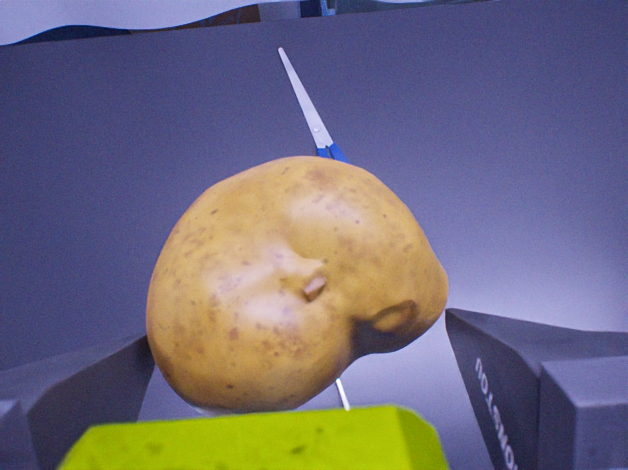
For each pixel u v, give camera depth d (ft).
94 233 1.315
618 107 1.385
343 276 0.366
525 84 1.422
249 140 1.393
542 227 1.274
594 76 1.422
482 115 1.392
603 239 1.257
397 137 1.379
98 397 0.340
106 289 1.262
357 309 0.374
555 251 1.252
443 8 1.525
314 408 1.147
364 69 1.460
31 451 0.263
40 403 0.274
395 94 1.426
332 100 1.428
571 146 1.349
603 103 1.391
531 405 0.266
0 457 0.239
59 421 0.291
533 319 1.196
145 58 1.503
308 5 3.645
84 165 1.386
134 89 1.466
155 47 1.516
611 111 1.382
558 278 1.228
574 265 1.238
